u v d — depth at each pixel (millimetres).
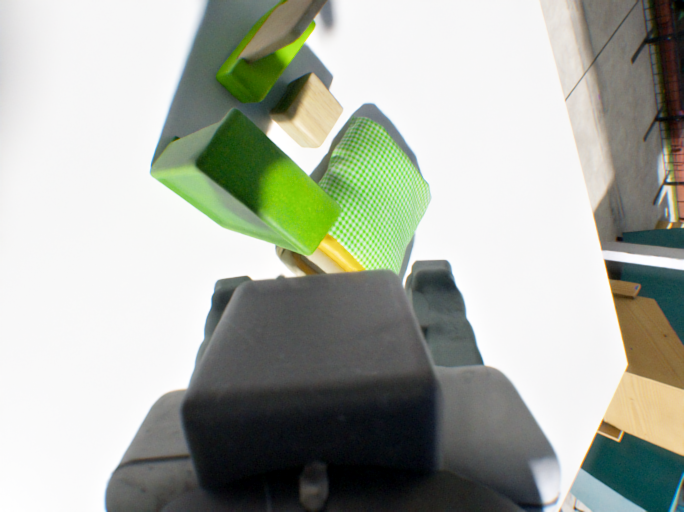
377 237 310
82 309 235
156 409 76
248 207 172
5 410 218
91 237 233
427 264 150
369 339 54
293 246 200
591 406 747
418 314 130
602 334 730
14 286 214
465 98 414
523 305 541
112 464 256
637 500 1730
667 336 1226
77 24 215
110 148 232
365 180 308
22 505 229
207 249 275
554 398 642
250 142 167
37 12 204
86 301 235
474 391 72
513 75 459
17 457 224
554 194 553
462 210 435
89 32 219
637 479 1782
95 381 244
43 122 212
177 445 67
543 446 61
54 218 221
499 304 505
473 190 442
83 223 229
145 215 248
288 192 181
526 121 488
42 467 232
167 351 267
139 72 236
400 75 357
